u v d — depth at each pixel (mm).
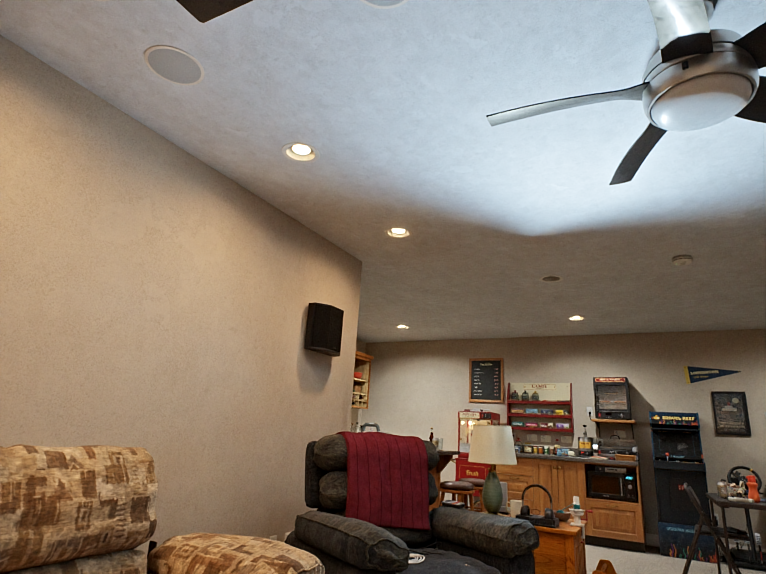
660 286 4477
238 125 2442
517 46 1849
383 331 7203
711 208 2989
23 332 1927
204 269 2747
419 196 3058
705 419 5768
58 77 2129
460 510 2819
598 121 2249
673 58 1498
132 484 1750
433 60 1943
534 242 3658
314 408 3521
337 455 2609
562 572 2739
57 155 2097
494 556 2478
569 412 6458
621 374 6306
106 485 1667
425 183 2896
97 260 2212
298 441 3335
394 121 2337
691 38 1401
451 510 2823
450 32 1803
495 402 6926
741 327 5754
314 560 1730
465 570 2228
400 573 2155
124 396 2270
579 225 3329
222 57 1994
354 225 3548
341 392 3841
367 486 2616
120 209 2331
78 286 2128
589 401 6393
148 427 2364
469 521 2622
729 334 5888
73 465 1613
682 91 1489
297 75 2070
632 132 2313
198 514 2574
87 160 2211
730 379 5762
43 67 2077
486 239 3656
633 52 1844
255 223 3143
